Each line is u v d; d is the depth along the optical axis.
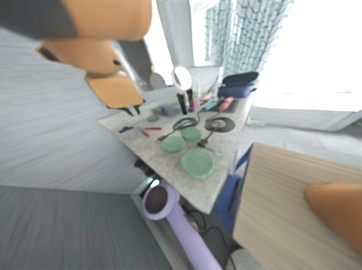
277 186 0.218
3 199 0.237
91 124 0.368
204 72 0.933
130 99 0.239
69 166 0.360
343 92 0.997
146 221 0.544
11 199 0.247
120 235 0.364
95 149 0.410
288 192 0.205
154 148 0.265
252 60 0.989
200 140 0.265
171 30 0.493
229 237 0.494
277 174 0.242
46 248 0.215
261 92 1.678
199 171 0.158
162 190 0.210
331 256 0.132
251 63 1.010
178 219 0.181
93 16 0.067
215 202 0.639
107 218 0.391
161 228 0.564
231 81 0.650
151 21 0.108
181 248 0.486
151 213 0.176
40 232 0.230
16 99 0.232
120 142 0.491
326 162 0.250
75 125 0.333
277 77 1.420
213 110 0.468
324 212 0.162
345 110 0.897
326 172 0.229
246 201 0.202
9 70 0.214
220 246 0.473
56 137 0.307
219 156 0.197
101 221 0.362
